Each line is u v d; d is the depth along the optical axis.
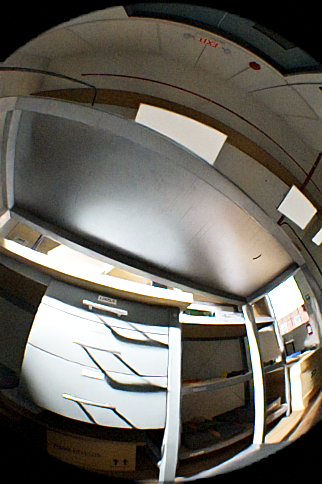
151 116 1.504
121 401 0.253
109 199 0.319
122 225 0.366
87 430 0.225
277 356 1.060
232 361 0.987
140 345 0.405
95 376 0.287
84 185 0.294
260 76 0.843
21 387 0.151
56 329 0.341
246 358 0.978
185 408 0.628
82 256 0.642
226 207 0.320
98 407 0.217
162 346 0.421
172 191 0.304
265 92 1.185
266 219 0.296
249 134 2.183
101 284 0.462
